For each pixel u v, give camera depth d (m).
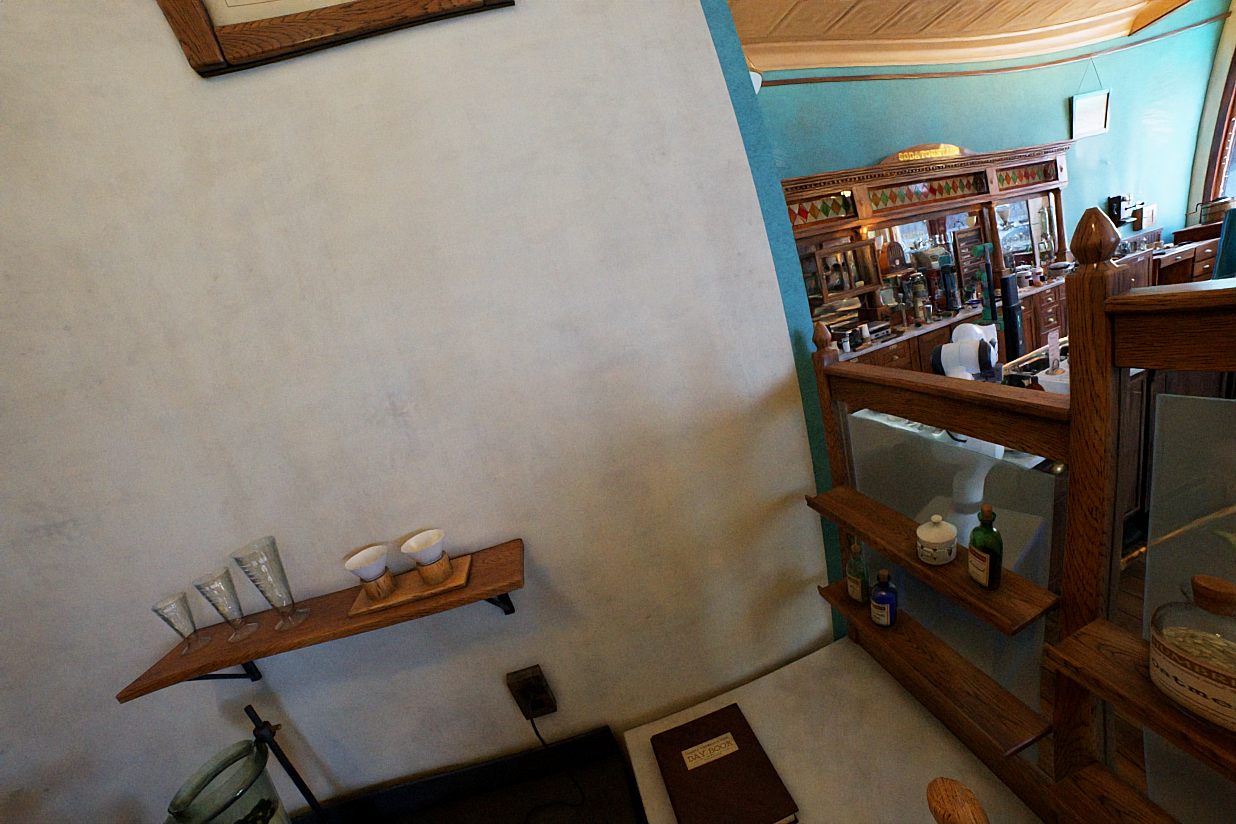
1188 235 5.205
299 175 0.685
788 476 0.971
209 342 0.692
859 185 3.987
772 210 0.872
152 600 0.729
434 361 0.787
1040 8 3.795
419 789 0.877
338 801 0.849
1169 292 0.306
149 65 0.608
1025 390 0.483
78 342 0.643
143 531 0.708
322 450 0.766
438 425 0.805
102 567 0.702
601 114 0.778
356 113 0.689
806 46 3.722
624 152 0.798
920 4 3.260
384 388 0.775
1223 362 0.293
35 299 0.624
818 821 0.651
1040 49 4.425
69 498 0.675
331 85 0.671
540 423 0.843
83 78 0.596
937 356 1.428
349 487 0.786
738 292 0.883
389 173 0.720
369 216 0.725
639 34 0.765
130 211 0.631
